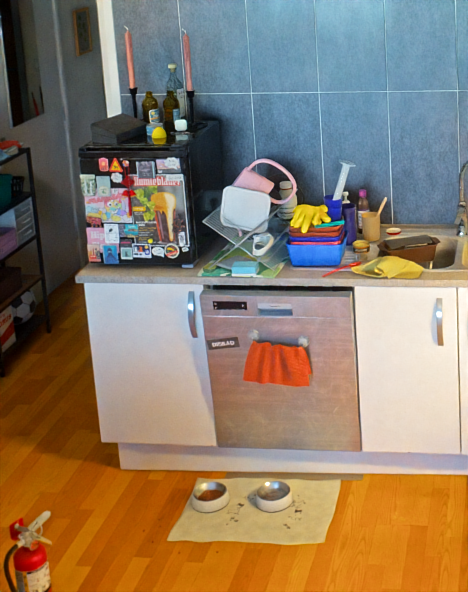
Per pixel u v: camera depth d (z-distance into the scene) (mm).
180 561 3457
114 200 3793
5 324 4938
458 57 4086
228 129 4259
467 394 3740
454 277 3653
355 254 3912
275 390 3797
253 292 3705
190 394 3870
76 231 6279
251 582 3338
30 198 5200
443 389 3747
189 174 3797
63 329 5422
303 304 3665
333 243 3770
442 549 3478
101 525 3674
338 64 4148
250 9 4141
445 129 4154
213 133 4094
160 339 3836
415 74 4120
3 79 5408
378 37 4105
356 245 3959
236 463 3988
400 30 4089
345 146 4217
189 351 3832
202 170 3943
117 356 3872
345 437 3830
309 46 4146
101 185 3780
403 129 4174
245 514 3712
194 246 3832
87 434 4322
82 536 3612
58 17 6045
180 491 3876
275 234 3913
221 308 3707
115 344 3862
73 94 6271
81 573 3407
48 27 5945
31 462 4112
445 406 3760
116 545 3555
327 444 3849
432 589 3276
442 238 4105
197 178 3879
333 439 3839
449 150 4170
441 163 4186
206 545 3541
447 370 3729
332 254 3772
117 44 4237
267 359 3702
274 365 3696
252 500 3799
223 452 3983
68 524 3685
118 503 3809
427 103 4140
